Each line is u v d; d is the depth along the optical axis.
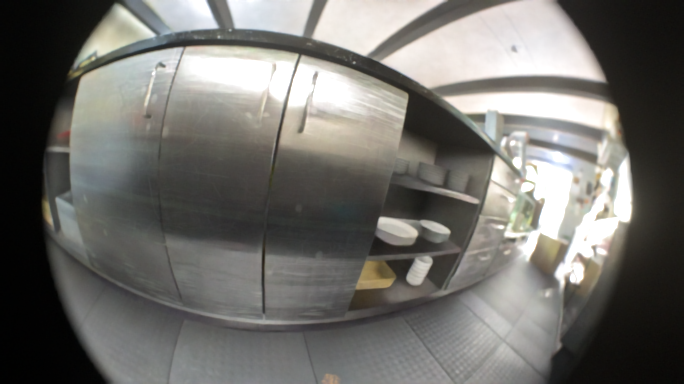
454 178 0.721
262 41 0.268
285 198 0.409
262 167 0.374
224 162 0.344
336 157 0.417
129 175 0.252
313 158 0.402
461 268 0.785
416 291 0.800
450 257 0.814
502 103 3.118
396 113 0.427
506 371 0.277
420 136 0.937
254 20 2.378
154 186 0.292
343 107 0.386
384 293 0.765
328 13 2.217
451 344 0.548
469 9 0.677
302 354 0.484
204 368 0.283
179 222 0.339
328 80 0.357
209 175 0.340
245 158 0.357
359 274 0.545
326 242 0.474
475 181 0.731
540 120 1.681
